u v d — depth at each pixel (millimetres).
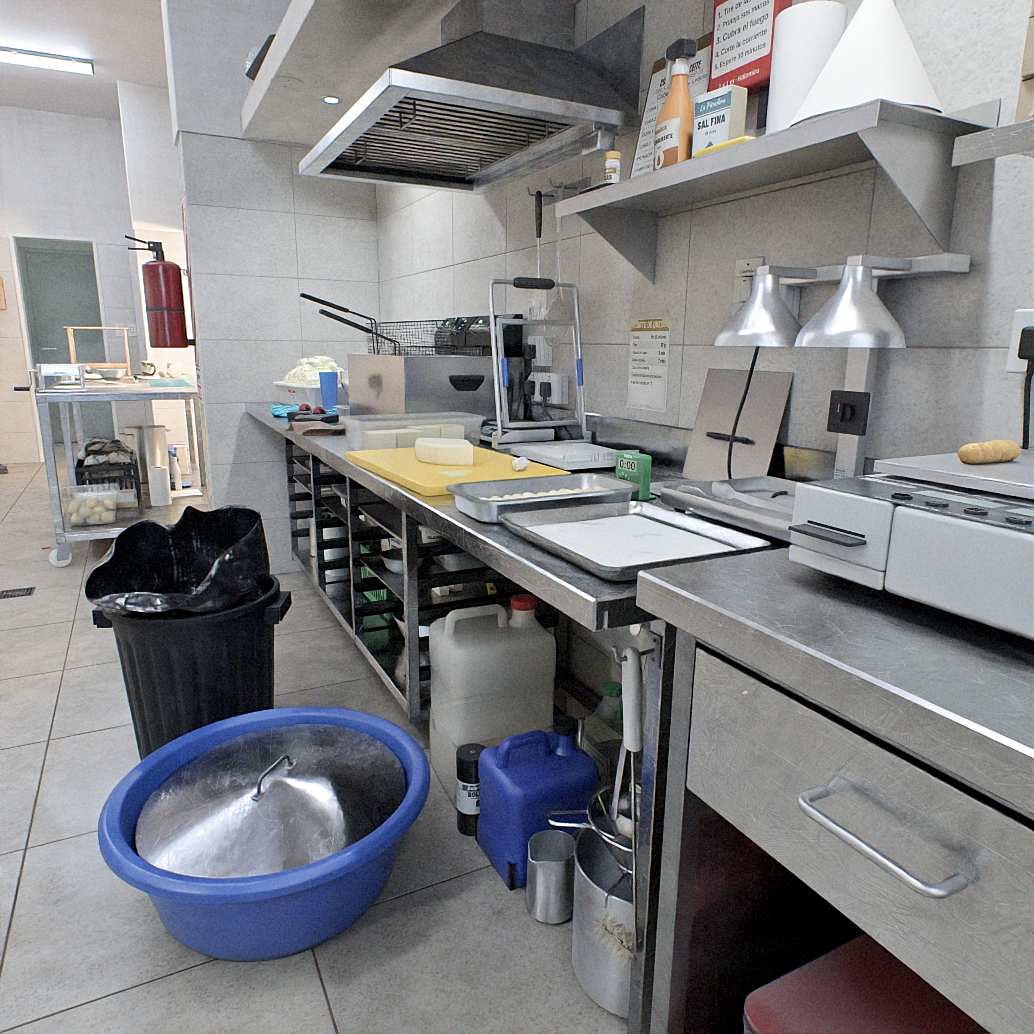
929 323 1126
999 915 499
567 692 2140
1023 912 484
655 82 1609
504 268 2370
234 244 3241
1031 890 478
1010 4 984
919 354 1145
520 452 1806
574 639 2196
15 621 2988
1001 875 495
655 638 953
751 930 931
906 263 1057
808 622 623
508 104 1539
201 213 3158
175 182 5843
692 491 1236
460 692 1740
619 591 848
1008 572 564
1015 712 472
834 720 611
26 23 4560
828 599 681
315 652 2728
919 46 1098
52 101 6053
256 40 3106
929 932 548
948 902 532
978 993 518
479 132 1874
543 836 1518
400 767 1615
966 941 522
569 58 1841
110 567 1944
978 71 1028
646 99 1633
